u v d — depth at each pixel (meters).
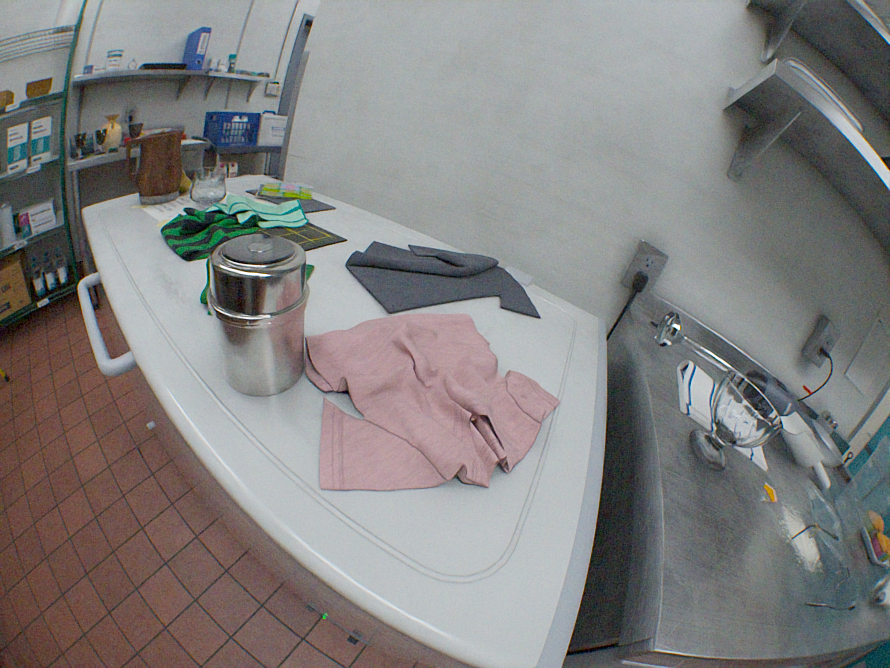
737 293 0.538
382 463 0.228
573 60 0.504
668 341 0.479
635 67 0.449
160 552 0.533
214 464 0.178
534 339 0.473
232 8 1.082
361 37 0.664
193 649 0.354
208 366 0.243
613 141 0.554
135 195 0.528
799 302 0.447
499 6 0.496
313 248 0.510
